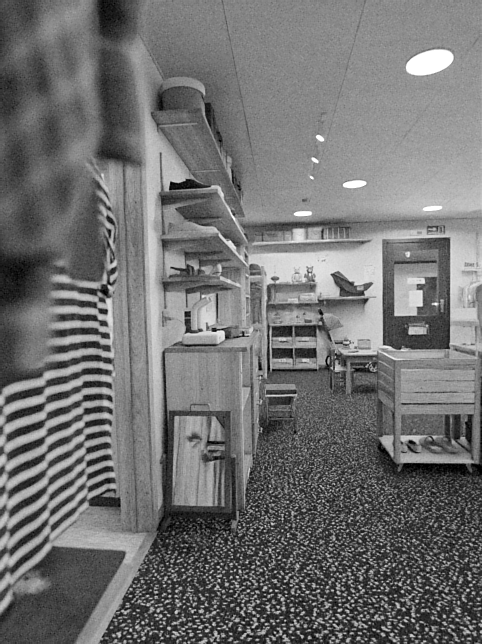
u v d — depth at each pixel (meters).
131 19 0.198
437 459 2.609
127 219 1.970
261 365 6.564
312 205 5.644
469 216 6.589
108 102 0.197
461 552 1.818
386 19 1.910
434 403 2.615
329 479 2.622
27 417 0.574
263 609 1.511
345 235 6.685
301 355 7.093
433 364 2.561
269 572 1.722
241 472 2.251
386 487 2.485
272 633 1.397
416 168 4.129
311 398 4.851
